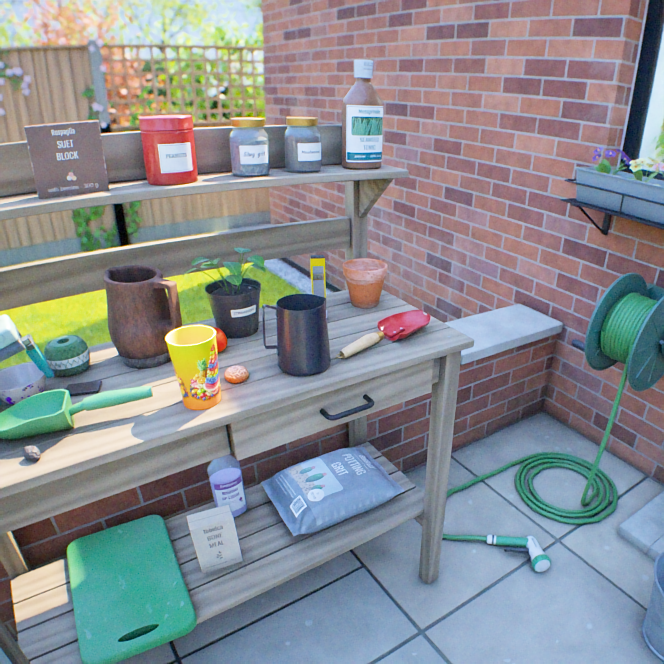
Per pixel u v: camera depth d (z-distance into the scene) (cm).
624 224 188.1
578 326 219.0
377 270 123.3
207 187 92.2
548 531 181.1
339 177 108.5
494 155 226.8
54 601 107.7
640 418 207.3
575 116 189.6
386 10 251.5
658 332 160.7
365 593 153.3
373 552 167.5
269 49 360.1
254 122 94.9
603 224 194.4
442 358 118.6
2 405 82.5
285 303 98.0
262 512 139.4
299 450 164.3
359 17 269.8
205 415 84.9
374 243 322.5
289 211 405.2
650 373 171.3
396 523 140.7
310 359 96.3
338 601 150.1
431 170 262.2
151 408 85.5
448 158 250.0
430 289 291.5
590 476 182.2
